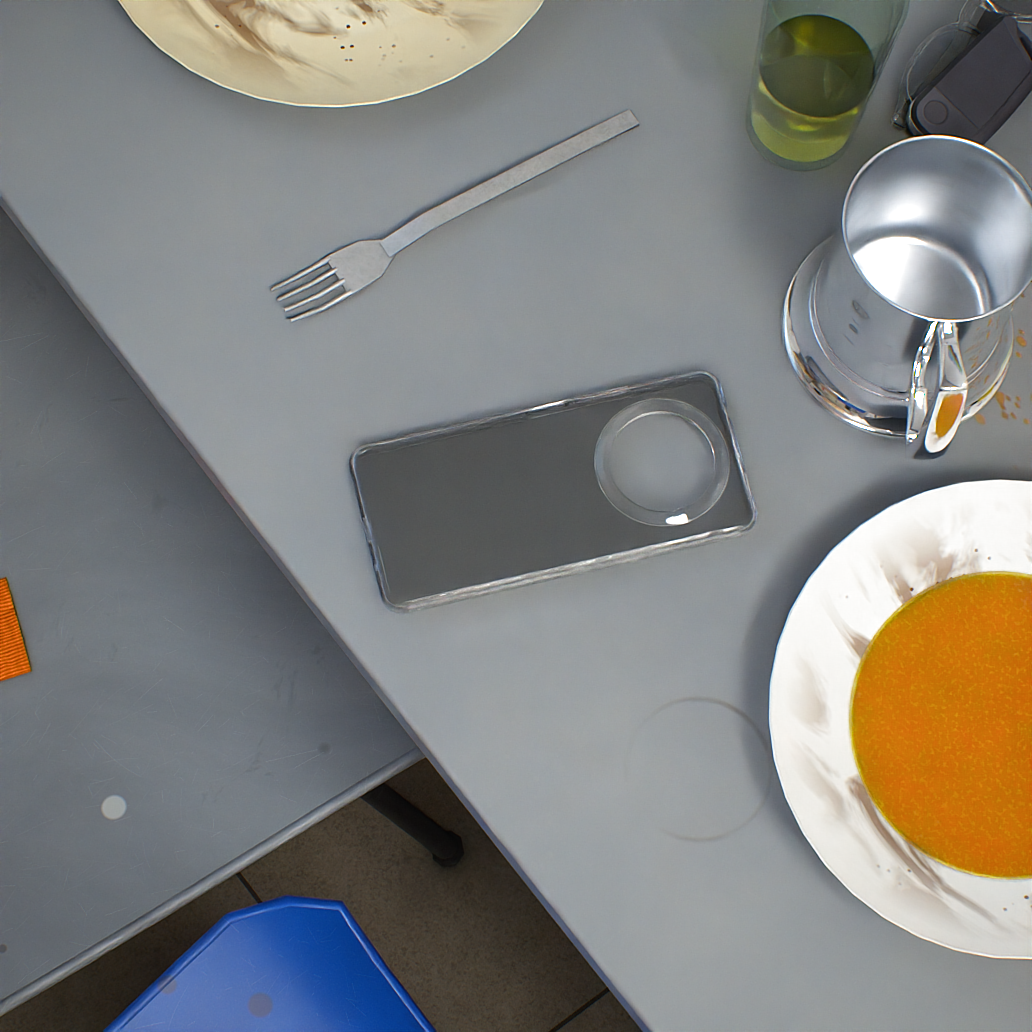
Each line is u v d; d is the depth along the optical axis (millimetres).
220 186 1281
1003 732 1196
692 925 1180
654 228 1281
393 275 1270
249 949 1434
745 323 1268
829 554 1198
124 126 1289
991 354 1231
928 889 1165
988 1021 1170
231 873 1445
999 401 1260
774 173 1292
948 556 1215
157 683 1495
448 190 1284
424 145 1291
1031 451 1253
